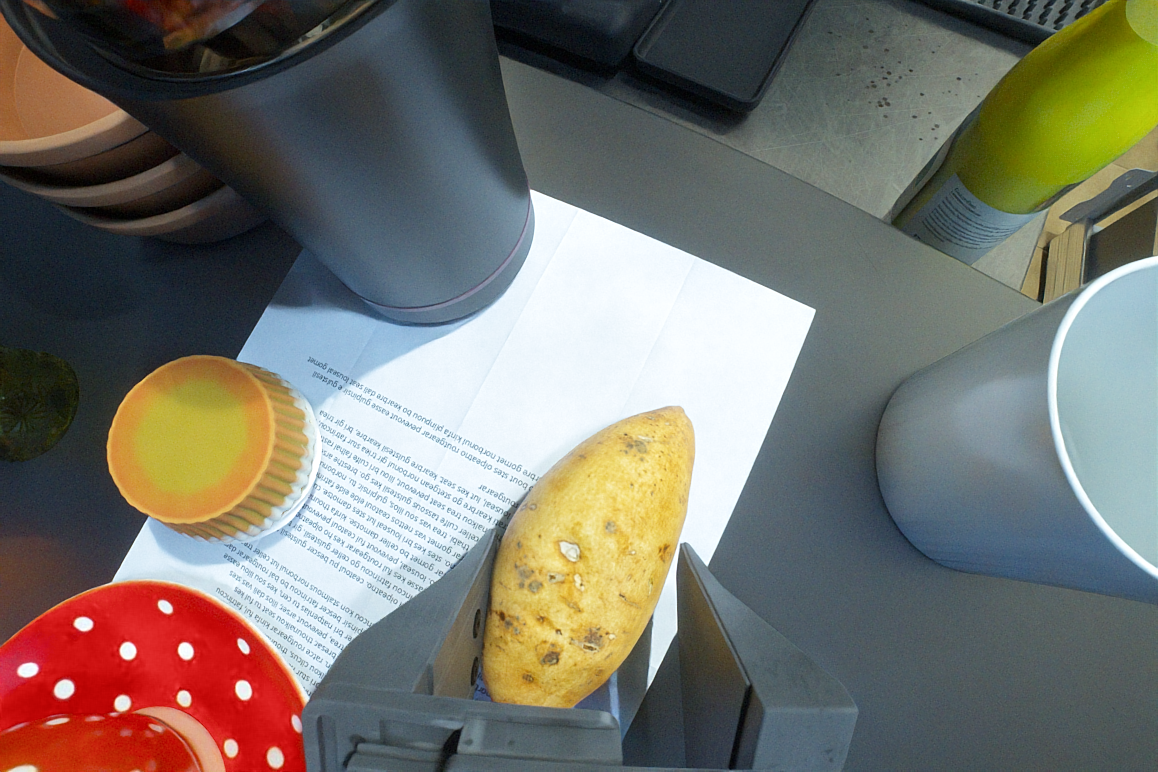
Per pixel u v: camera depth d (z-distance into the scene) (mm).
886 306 216
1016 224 246
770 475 204
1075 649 181
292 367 225
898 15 381
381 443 215
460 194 152
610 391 214
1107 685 178
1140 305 139
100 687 190
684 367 215
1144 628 181
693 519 201
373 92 102
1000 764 175
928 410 168
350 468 214
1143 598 116
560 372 217
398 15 90
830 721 103
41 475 223
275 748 180
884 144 355
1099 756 174
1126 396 167
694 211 230
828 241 224
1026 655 182
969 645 184
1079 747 174
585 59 386
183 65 127
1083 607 184
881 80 368
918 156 352
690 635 155
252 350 229
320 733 99
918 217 282
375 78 99
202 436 166
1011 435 125
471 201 159
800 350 214
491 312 225
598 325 221
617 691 189
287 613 202
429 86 112
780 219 227
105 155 169
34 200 259
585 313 222
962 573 190
